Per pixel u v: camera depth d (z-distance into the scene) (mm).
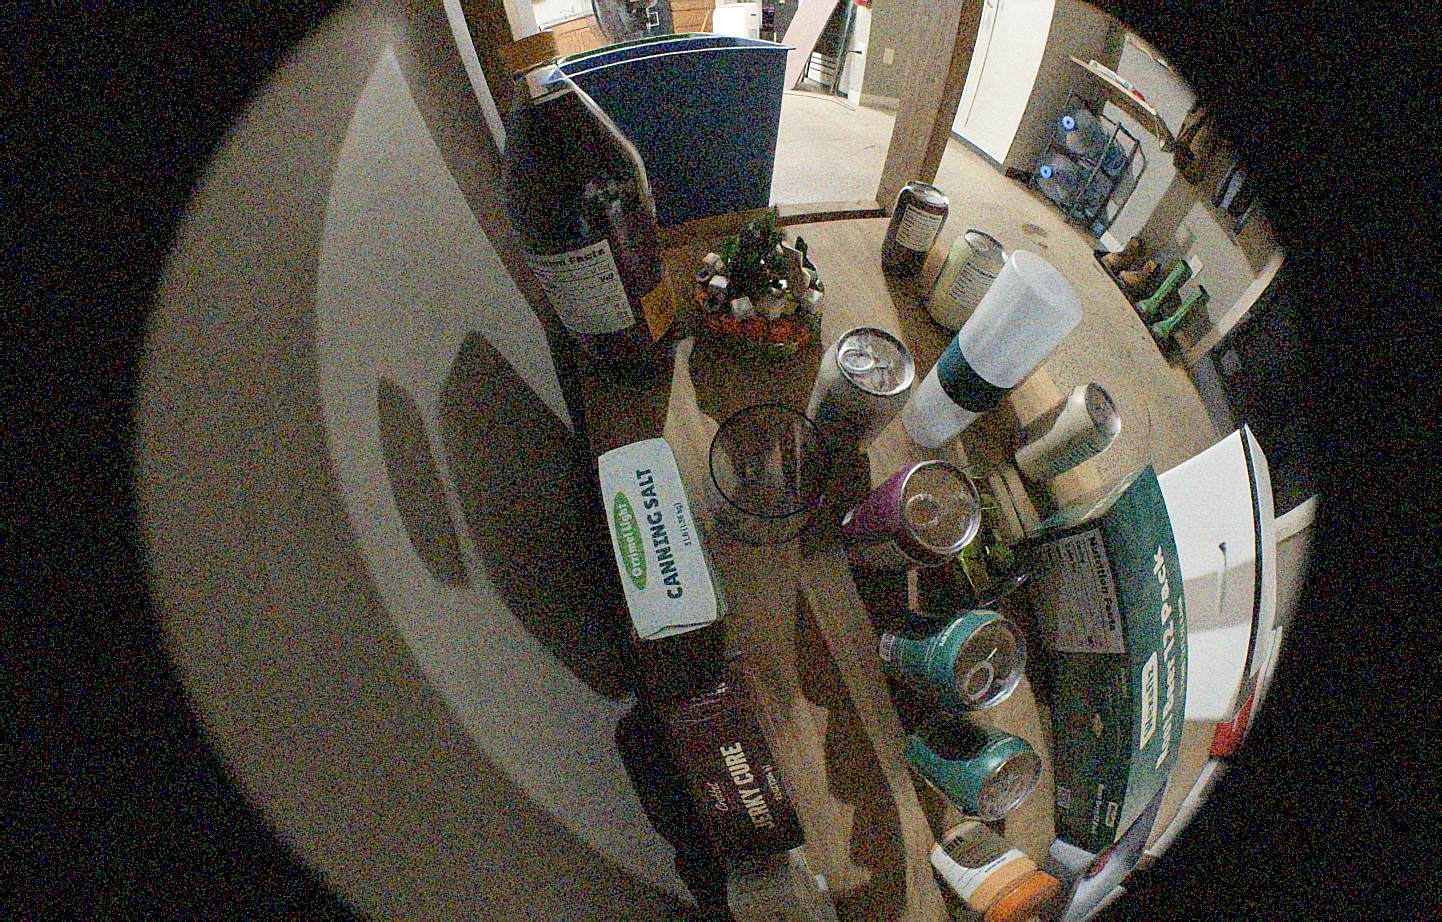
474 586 140
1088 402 199
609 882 92
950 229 876
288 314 52
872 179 985
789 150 1075
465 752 83
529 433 260
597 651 248
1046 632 225
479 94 188
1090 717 146
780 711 243
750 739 127
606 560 354
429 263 148
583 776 145
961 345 218
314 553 58
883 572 242
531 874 61
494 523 177
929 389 272
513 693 132
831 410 240
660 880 128
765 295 316
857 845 180
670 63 302
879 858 168
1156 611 126
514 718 123
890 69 1163
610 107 347
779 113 427
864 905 137
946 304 337
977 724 170
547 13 1819
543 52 92
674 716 135
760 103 396
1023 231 914
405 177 112
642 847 143
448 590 121
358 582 74
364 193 81
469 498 160
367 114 59
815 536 295
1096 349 701
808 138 1135
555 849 85
